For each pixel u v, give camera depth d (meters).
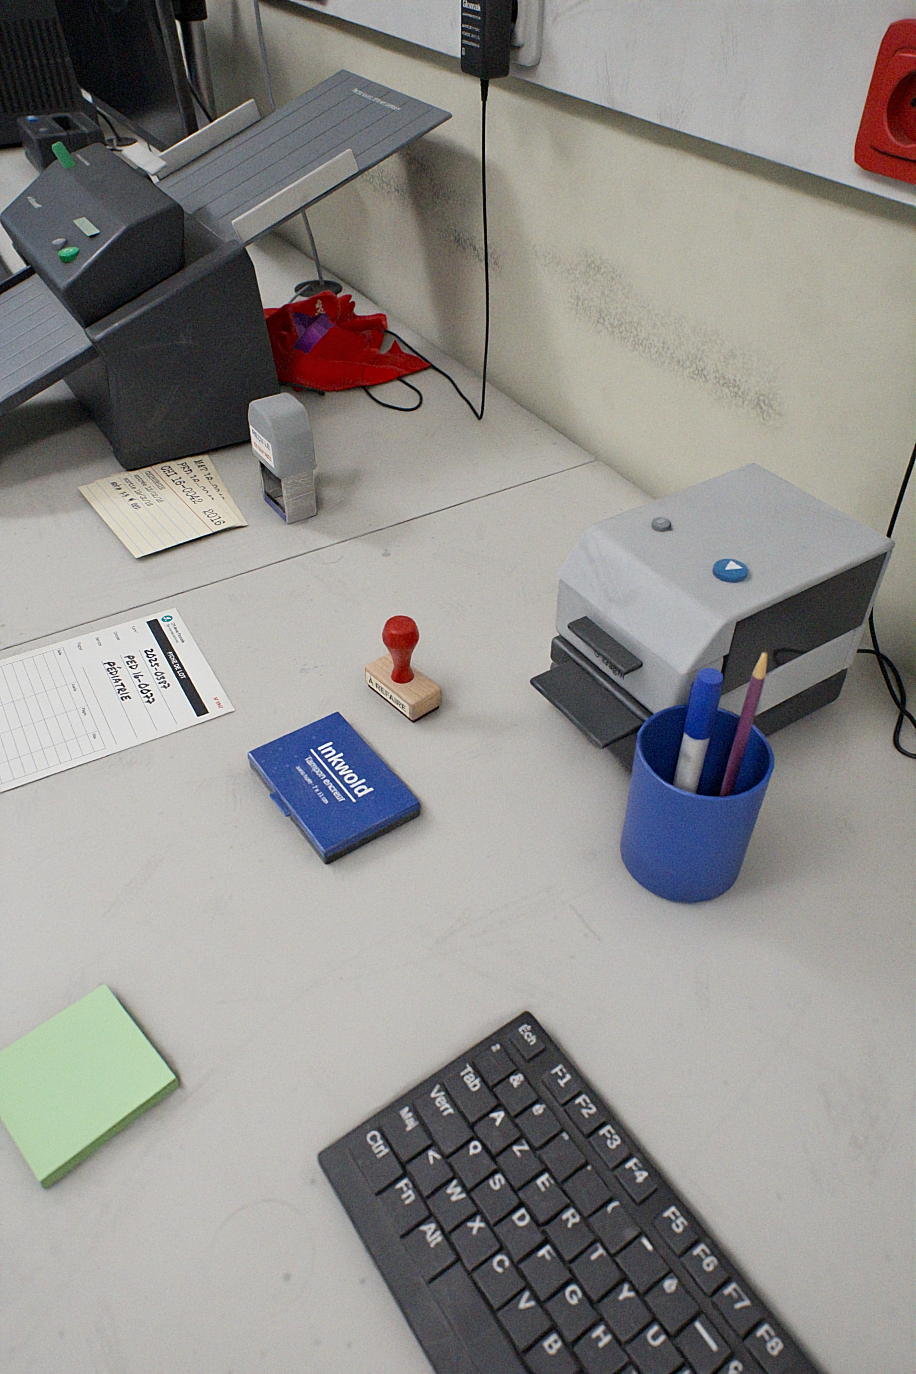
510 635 0.830
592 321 1.000
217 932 0.611
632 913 0.623
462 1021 0.567
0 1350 0.450
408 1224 0.472
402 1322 0.457
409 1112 0.510
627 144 0.877
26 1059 0.539
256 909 0.624
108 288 0.935
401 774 0.711
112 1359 0.447
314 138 1.074
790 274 0.775
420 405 1.141
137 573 0.894
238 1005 0.575
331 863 0.651
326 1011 0.572
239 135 1.141
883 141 0.638
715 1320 0.443
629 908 0.625
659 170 0.855
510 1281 0.453
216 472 1.027
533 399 1.138
